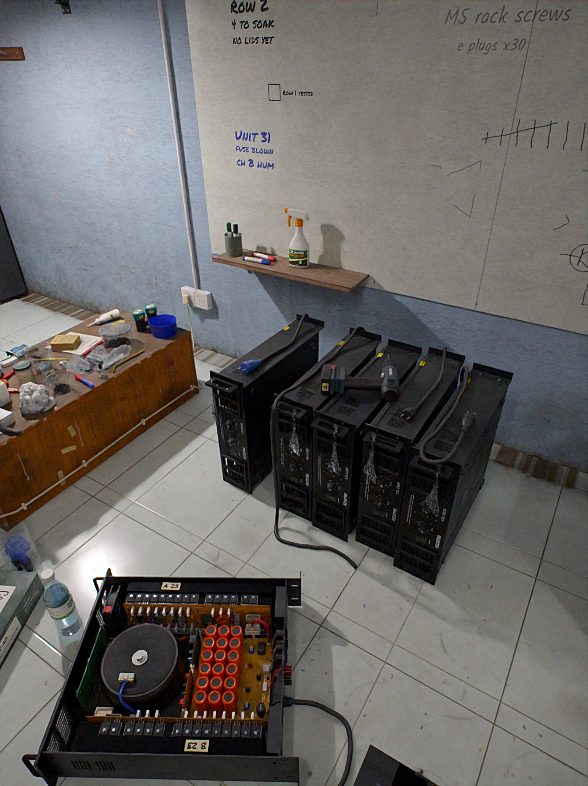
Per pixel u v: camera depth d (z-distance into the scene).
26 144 2.873
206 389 2.562
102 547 1.768
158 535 1.807
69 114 2.583
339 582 1.639
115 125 2.457
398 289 2.069
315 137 1.945
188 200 2.440
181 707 1.329
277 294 2.428
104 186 2.701
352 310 2.245
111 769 1.181
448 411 1.571
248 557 1.724
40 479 1.882
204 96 2.115
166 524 1.848
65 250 3.161
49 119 2.678
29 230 3.263
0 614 1.473
